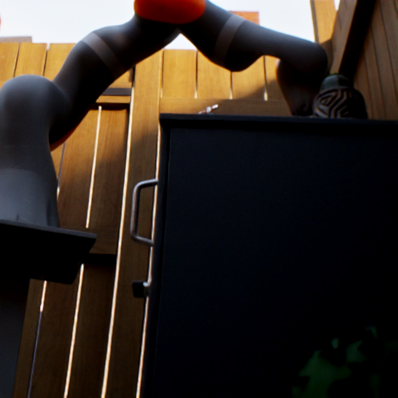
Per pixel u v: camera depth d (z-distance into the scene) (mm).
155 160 2015
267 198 1075
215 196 1097
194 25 1604
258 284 1013
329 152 1087
